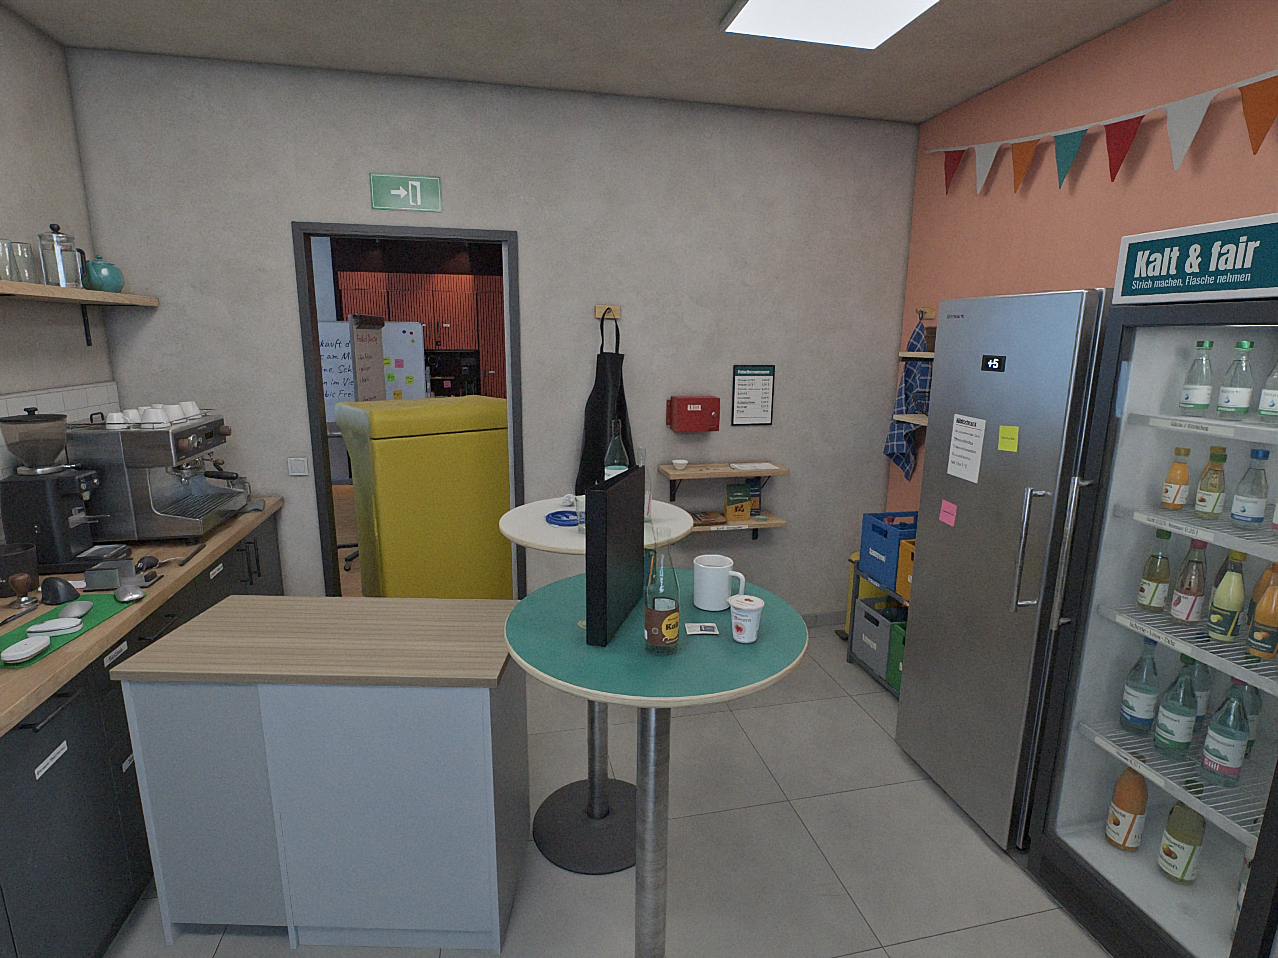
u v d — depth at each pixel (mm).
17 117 2254
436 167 2896
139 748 1656
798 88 2890
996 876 2040
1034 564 1925
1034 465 1913
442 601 2048
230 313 2833
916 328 3359
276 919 1762
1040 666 1958
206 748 1658
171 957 1743
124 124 2615
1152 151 2182
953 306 2224
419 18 2283
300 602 2027
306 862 1716
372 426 3038
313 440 3000
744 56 2567
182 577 2035
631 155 3067
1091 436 1748
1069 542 1767
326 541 3102
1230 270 1406
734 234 3249
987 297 2073
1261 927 1384
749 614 1183
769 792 2413
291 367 2929
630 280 3182
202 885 1743
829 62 2613
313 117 2754
